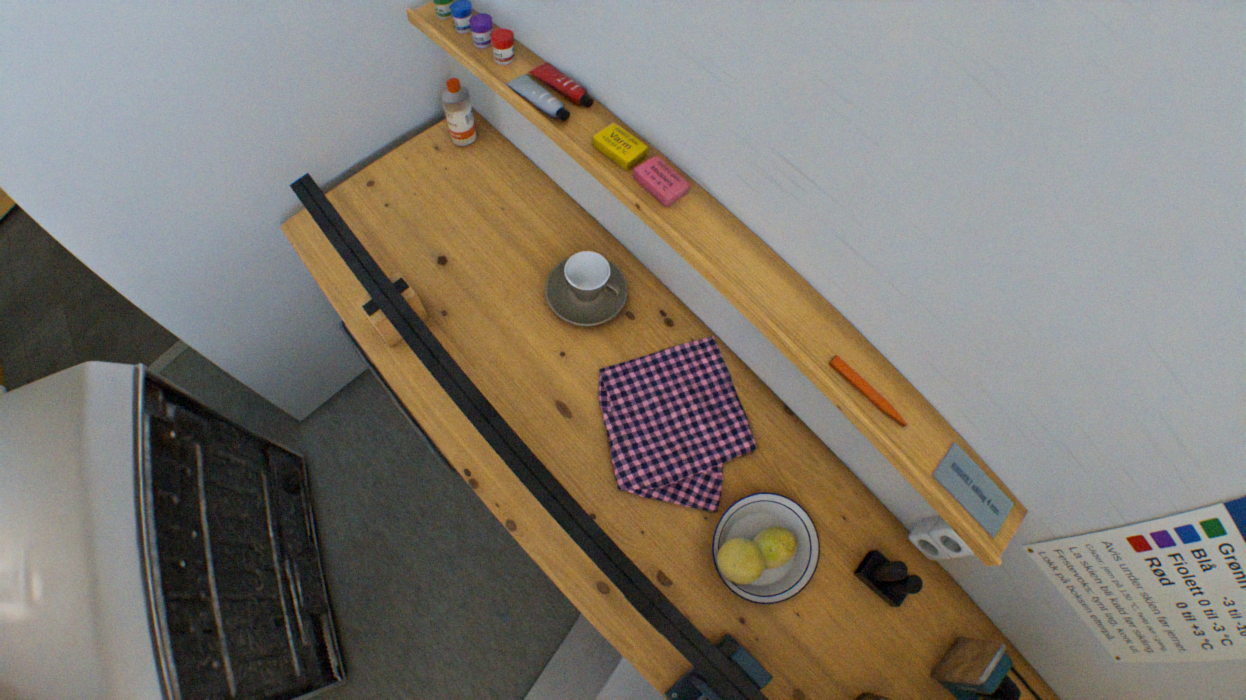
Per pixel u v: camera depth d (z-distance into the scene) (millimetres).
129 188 767
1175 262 333
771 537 850
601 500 920
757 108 610
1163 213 321
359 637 1546
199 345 1177
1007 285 496
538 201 1123
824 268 706
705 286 970
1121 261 377
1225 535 390
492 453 931
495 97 1092
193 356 1810
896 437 676
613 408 972
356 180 1109
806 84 534
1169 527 458
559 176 1117
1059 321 467
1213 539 407
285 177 1051
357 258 910
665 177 762
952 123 436
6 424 738
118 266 849
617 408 973
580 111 824
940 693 835
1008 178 426
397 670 1523
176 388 1035
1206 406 364
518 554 1696
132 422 850
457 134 1127
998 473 667
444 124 1183
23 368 1686
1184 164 284
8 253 1870
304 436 1756
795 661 847
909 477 666
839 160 570
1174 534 455
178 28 640
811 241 692
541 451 941
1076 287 431
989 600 861
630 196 759
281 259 1212
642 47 679
